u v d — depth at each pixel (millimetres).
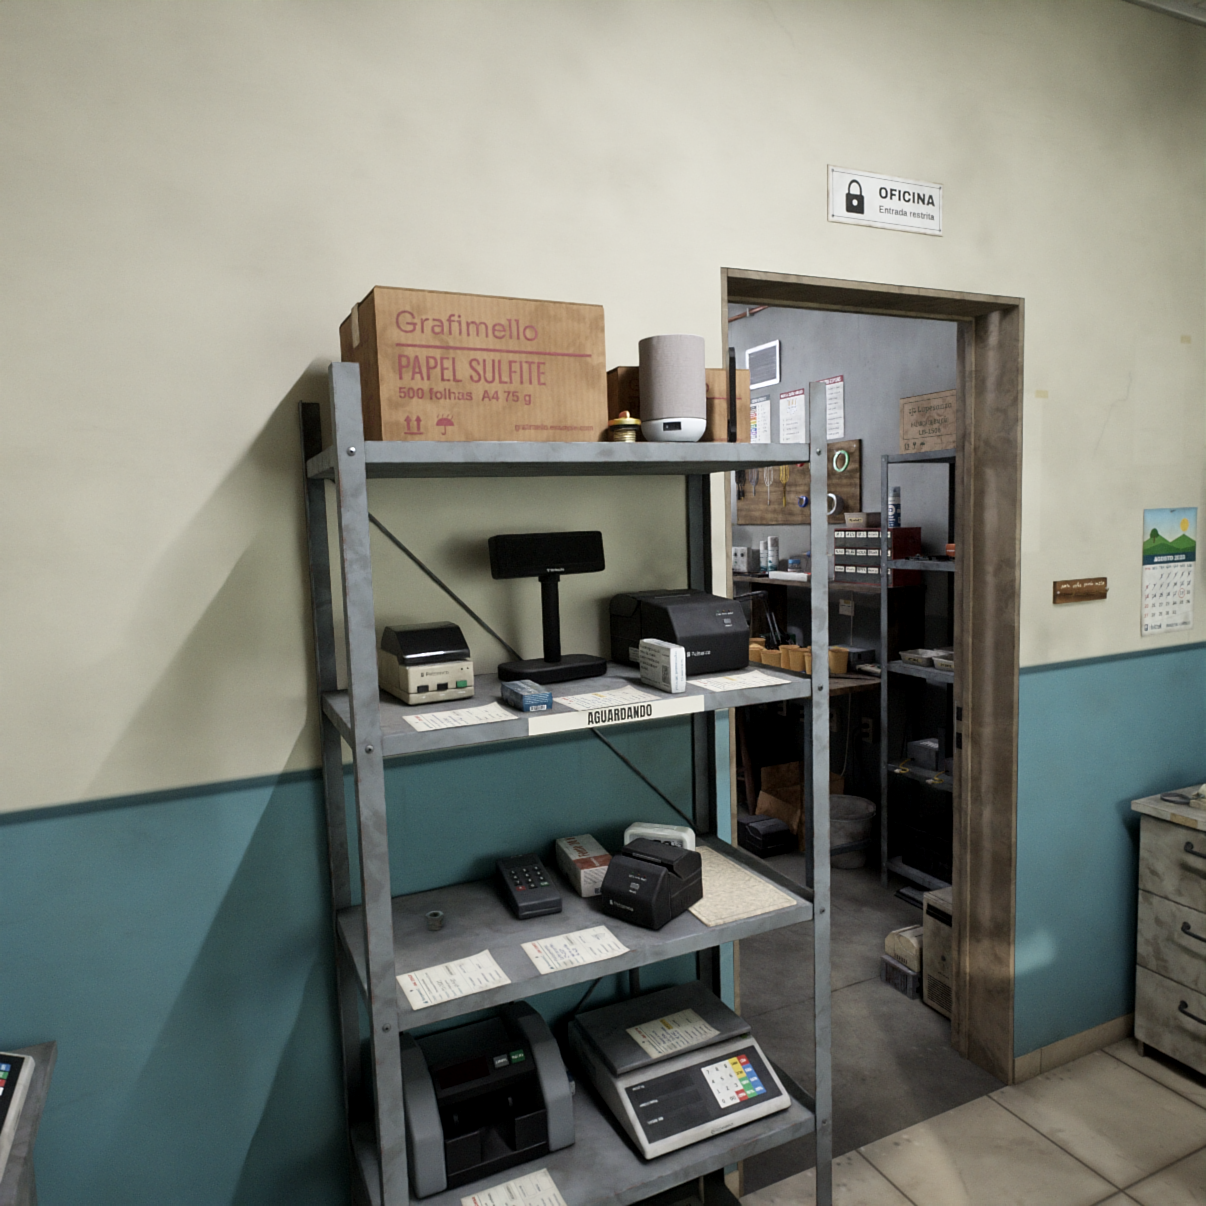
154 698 1445
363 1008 1633
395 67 1527
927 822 3683
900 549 3767
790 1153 2178
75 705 1399
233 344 1454
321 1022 1602
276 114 1454
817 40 1884
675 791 1881
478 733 1260
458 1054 1620
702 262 1809
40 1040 1415
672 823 1884
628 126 1718
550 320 1340
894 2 1962
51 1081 1426
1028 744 2331
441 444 1205
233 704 1497
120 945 1453
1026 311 2205
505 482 1669
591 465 1383
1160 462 2468
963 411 2376
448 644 1647
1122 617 2451
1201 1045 2333
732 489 5218
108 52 1349
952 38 2039
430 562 1620
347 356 1407
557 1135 1506
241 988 1539
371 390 1277
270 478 1494
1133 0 2261
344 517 1155
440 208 1578
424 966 1369
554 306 1341
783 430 4724
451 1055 1617
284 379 1491
